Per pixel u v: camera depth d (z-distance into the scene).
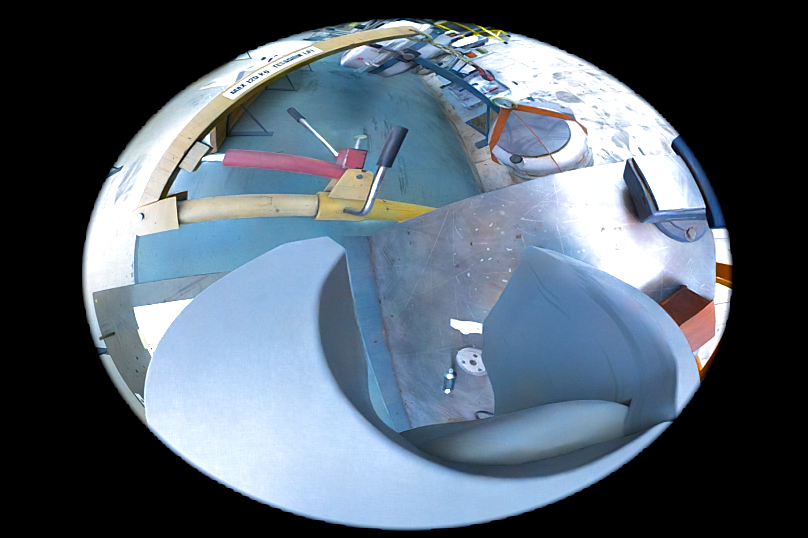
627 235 0.120
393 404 0.528
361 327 0.498
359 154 0.308
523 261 0.070
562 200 0.174
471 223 0.286
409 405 0.526
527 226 0.220
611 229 0.135
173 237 0.226
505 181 0.955
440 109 0.977
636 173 0.058
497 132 0.513
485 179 1.051
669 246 0.073
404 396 0.537
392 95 0.675
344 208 0.384
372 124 0.587
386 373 0.528
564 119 0.321
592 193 0.140
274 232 0.402
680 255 0.060
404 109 0.721
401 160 0.670
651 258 0.098
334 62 0.363
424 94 0.899
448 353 0.363
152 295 0.174
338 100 0.472
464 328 0.314
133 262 0.133
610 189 0.119
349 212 0.362
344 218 0.412
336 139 0.494
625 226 0.119
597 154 0.467
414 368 0.463
